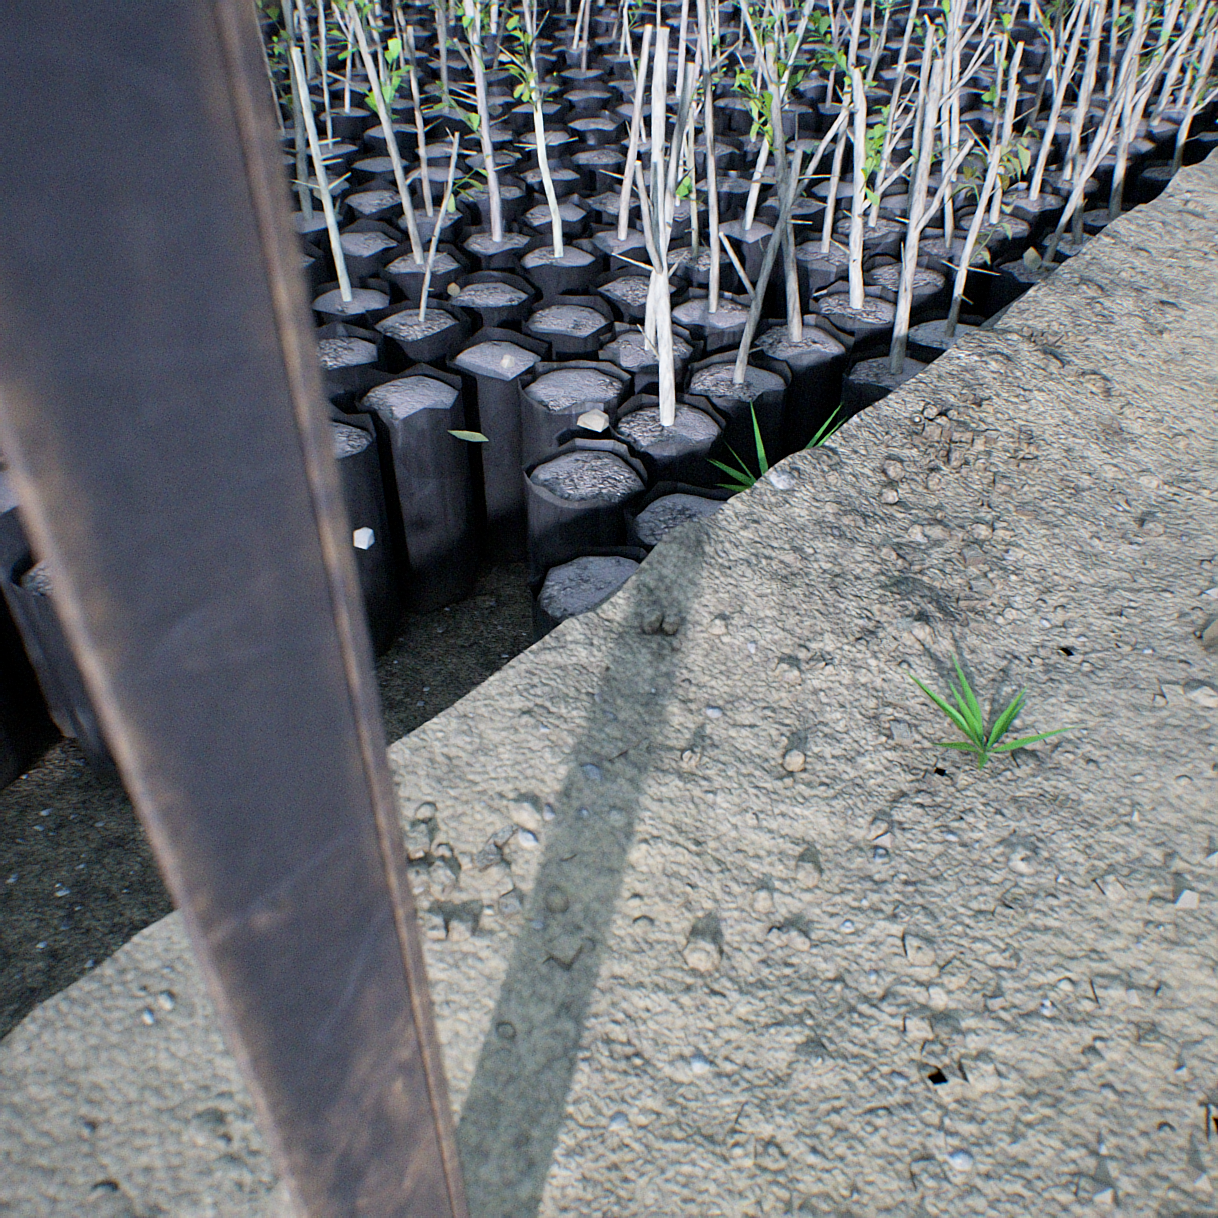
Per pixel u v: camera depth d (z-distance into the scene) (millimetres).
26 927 728
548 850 428
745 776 470
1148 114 1487
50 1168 327
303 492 128
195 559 121
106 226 99
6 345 96
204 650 127
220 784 137
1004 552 600
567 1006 389
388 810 166
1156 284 841
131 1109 344
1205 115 1487
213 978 152
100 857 772
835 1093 375
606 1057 380
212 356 112
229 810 140
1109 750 498
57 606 702
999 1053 386
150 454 111
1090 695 525
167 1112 345
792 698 506
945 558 587
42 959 709
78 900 744
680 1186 352
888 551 576
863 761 488
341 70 1720
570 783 445
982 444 661
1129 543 620
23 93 89
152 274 104
